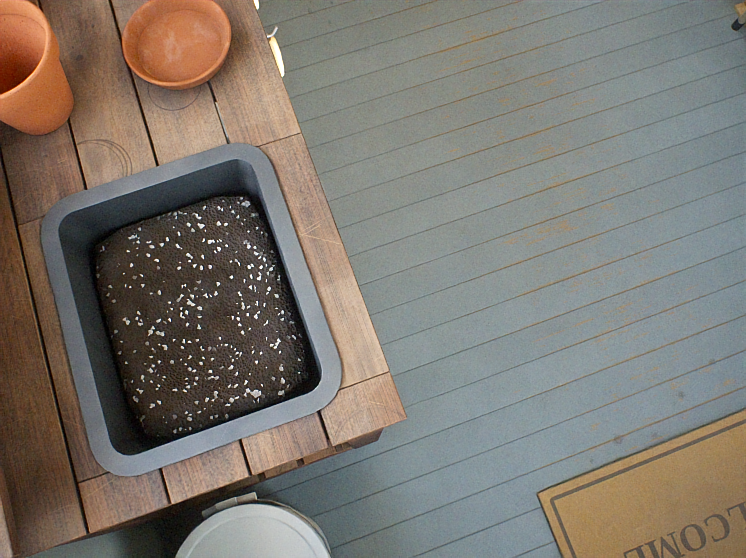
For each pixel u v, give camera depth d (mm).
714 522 1563
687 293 1724
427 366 1669
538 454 1613
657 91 1883
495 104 1867
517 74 1894
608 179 1808
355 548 1554
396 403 795
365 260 1743
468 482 1595
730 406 1646
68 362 806
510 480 1597
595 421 1635
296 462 1432
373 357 810
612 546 1548
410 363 1671
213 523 1230
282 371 861
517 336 1691
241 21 936
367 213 1778
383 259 1744
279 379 859
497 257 1747
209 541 1225
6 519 665
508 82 1887
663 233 1768
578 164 1820
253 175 898
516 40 1924
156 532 1540
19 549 669
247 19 937
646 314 1708
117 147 883
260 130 891
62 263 835
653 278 1734
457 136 1840
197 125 892
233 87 908
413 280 1729
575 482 1587
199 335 912
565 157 1825
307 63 1899
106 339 877
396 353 1678
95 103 900
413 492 1588
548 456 1612
